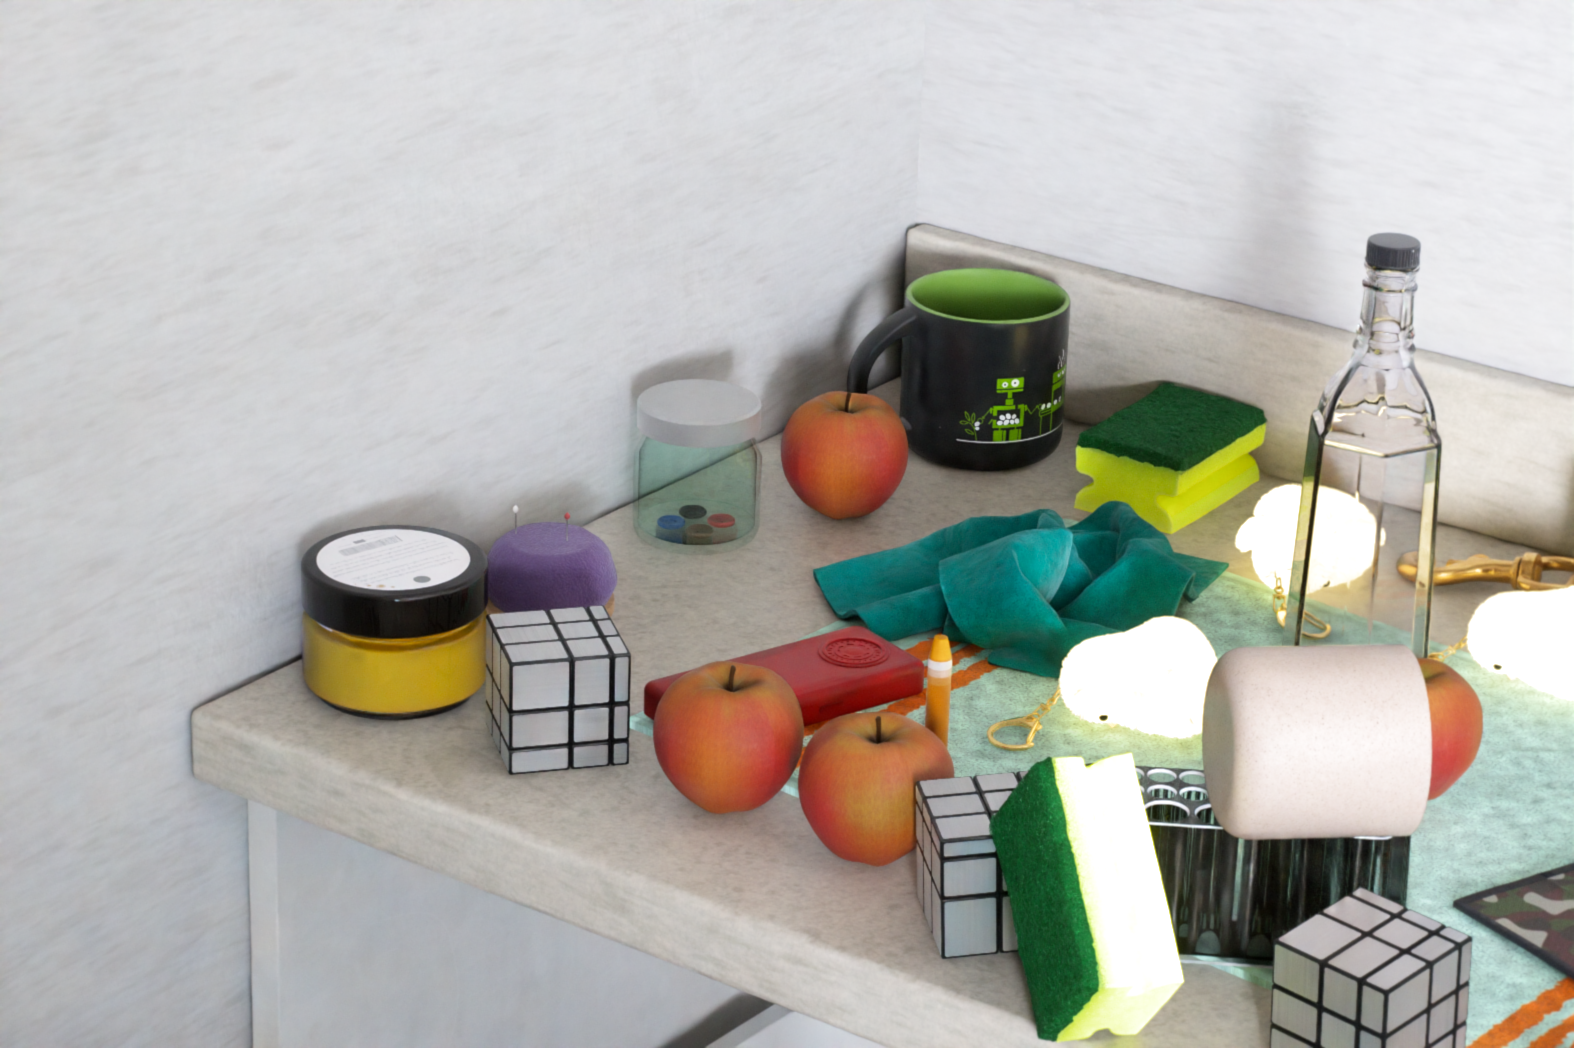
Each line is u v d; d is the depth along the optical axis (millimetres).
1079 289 2245
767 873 1749
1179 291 2219
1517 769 1863
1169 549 2019
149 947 1914
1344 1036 1577
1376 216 2139
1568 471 2095
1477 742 1802
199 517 1865
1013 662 1946
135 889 1895
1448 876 1760
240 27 1803
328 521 1945
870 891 1737
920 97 2293
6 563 1765
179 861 1917
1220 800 1638
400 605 1850
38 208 1726
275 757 1857
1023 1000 1652
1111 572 1975
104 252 1767
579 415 2095
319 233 1885
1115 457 2130
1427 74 2096
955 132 2287
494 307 2011
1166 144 2205
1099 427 2151
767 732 1766
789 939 1699
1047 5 2224
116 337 1787
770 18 2148
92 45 1728
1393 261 1807
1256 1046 1623
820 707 1879
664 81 2082
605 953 2203
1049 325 2173
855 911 1719
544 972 2158
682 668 1946
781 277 2221
